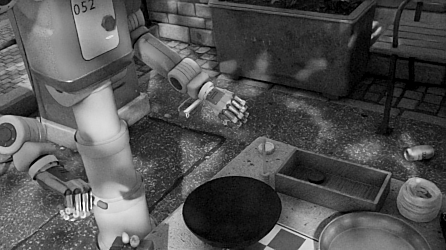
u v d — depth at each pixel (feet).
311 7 8.795
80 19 2.758
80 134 3.355
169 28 12.114
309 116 8.509
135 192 3.602
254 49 9.266
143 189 3.695
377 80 9.438
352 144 7.665
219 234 2.818
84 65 2.890
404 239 2.639
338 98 8.872
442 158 7.154
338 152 7.514
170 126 8.641
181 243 2.794
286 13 8.443
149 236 2.870
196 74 3.455
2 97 9.373
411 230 2.621
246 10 8.859
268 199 2.898
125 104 8.644
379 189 3.018
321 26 8.209
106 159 3.363
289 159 3.174
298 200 3.022
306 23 8.339
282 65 9.097
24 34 2.879
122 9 3.000
